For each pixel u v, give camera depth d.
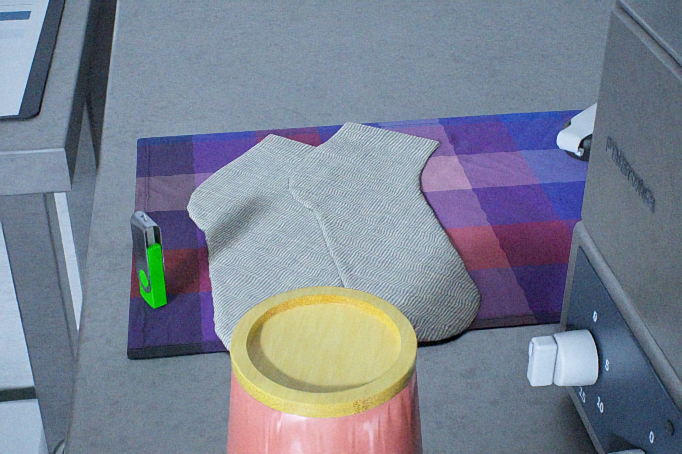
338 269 0.641
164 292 0.610
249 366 0.409
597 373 0.477
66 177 0.797
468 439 0.524
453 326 0.595
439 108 0.840
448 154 0.774
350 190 0.722
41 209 0.843
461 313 0.605
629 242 0.436
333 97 0.857
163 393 0.553
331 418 0.395
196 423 0.534
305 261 0.650
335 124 0.816
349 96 0.859
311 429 0.398
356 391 0.397
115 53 0.933
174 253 0.663
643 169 0.416
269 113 0.833
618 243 0.448
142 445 0.521
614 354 0.459
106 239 0.678
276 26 0.988
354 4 1.037
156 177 0.745
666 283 0.403
